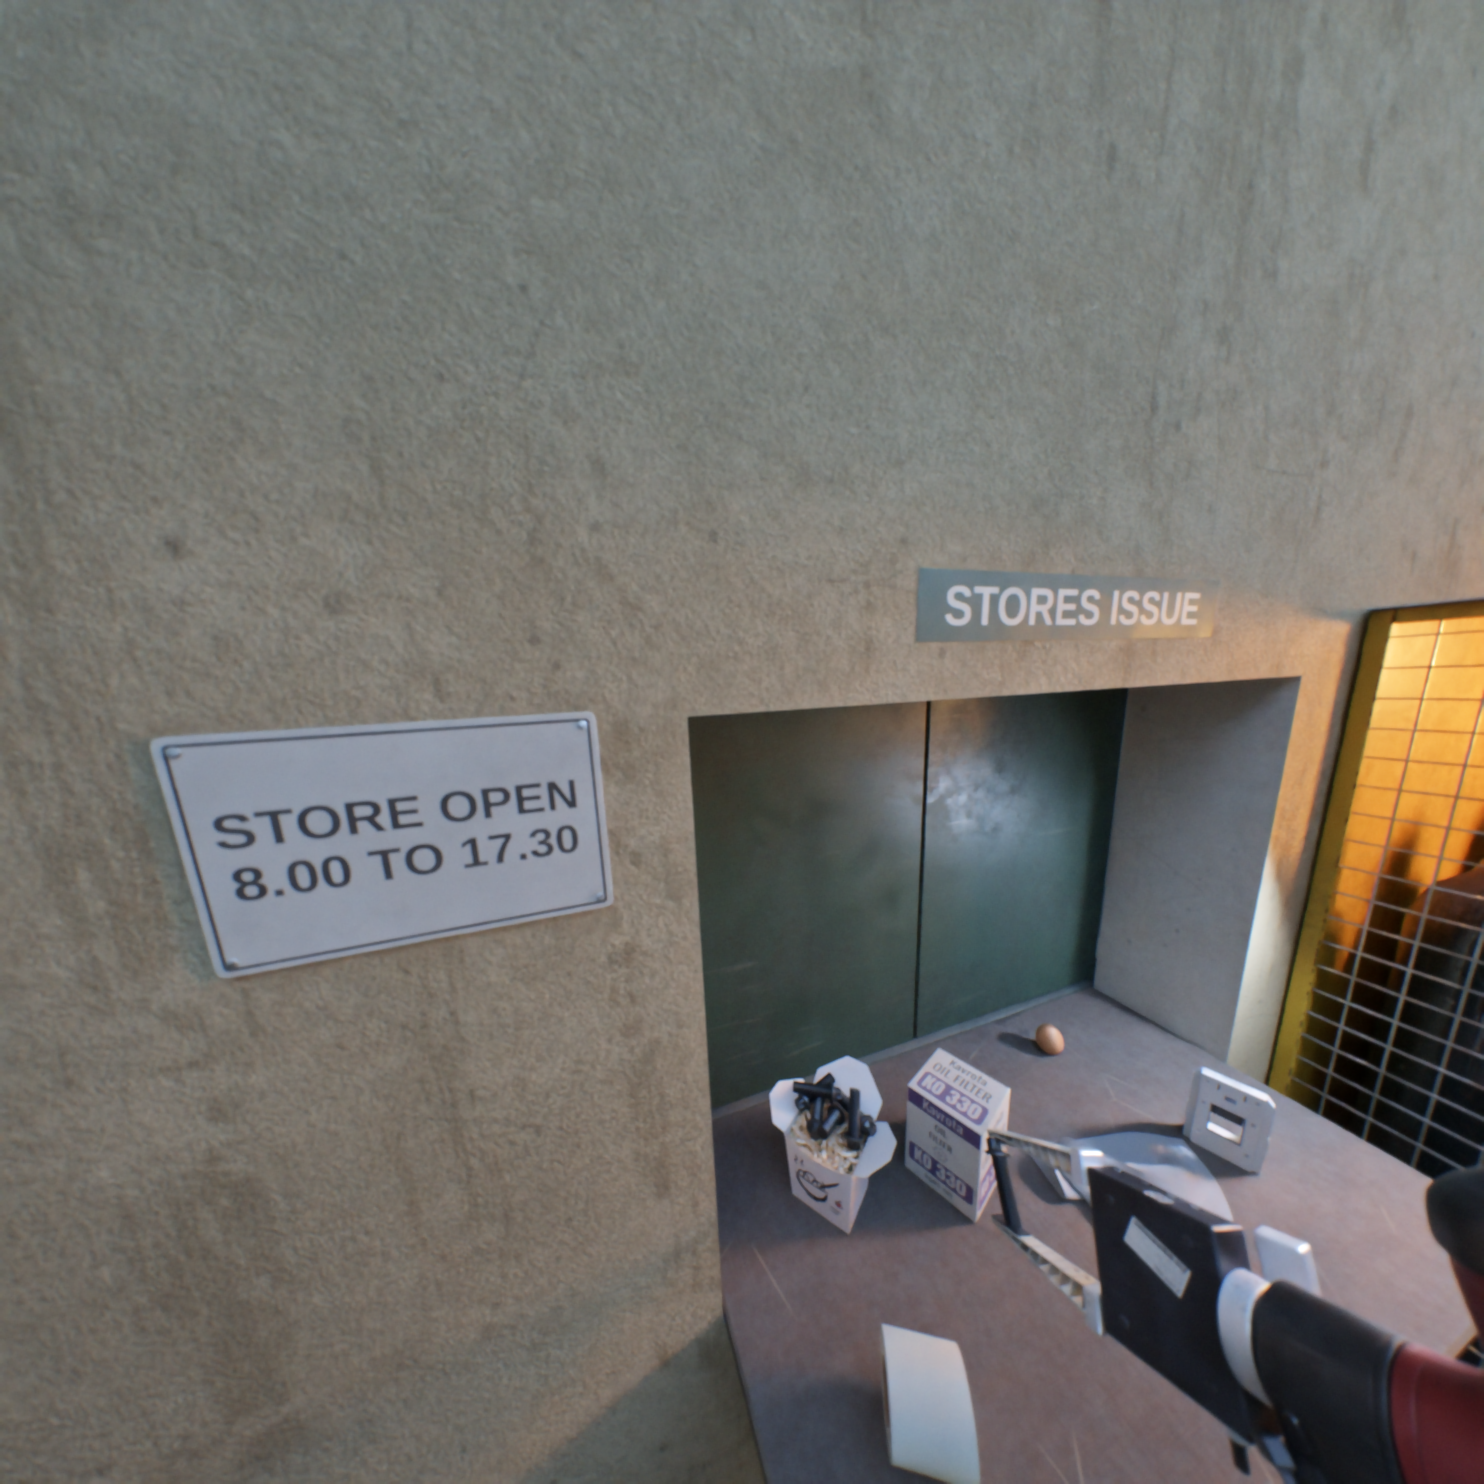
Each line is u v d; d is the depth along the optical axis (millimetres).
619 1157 459
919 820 832
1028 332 452
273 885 325
